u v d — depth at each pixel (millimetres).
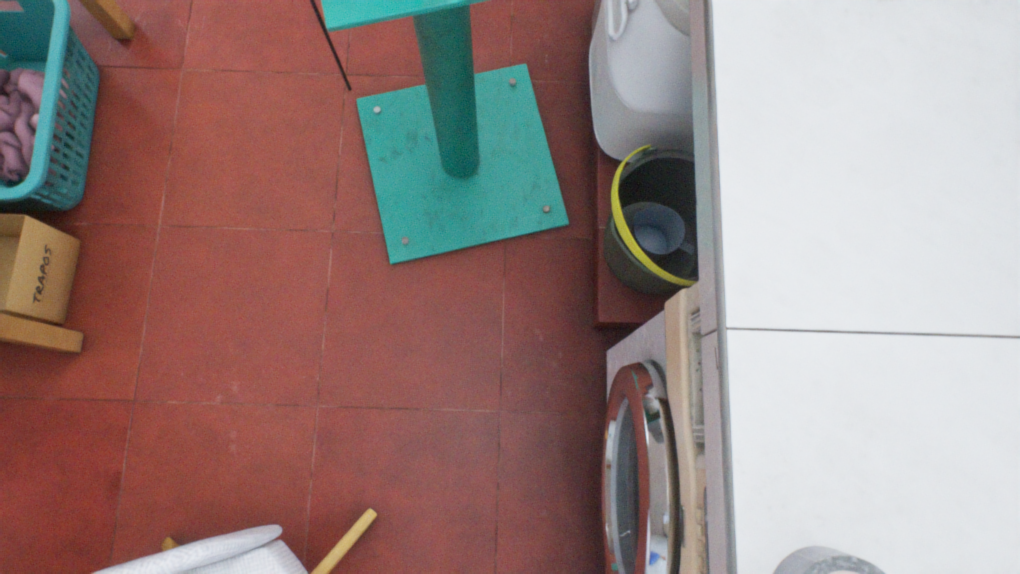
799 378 677
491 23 1810
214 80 1761
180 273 1648
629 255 1313
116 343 1608
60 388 1584
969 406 674
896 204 719
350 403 1586
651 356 1129
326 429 1572
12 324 1373
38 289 1519
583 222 1692
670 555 891
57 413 1571
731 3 769
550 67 1784
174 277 1645
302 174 1708
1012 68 756
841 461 660
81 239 1663
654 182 1492
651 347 1131
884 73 752
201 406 1579
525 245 1676
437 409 1587
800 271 701
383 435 1571
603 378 1608
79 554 1505
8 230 1600
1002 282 702
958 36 764
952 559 642
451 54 1148
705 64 761
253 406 1581
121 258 1654
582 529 1533
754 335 686
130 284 1640
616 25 1285
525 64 1769
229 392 1587
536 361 1614
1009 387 678
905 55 758
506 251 1672
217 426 1570
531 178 1700
